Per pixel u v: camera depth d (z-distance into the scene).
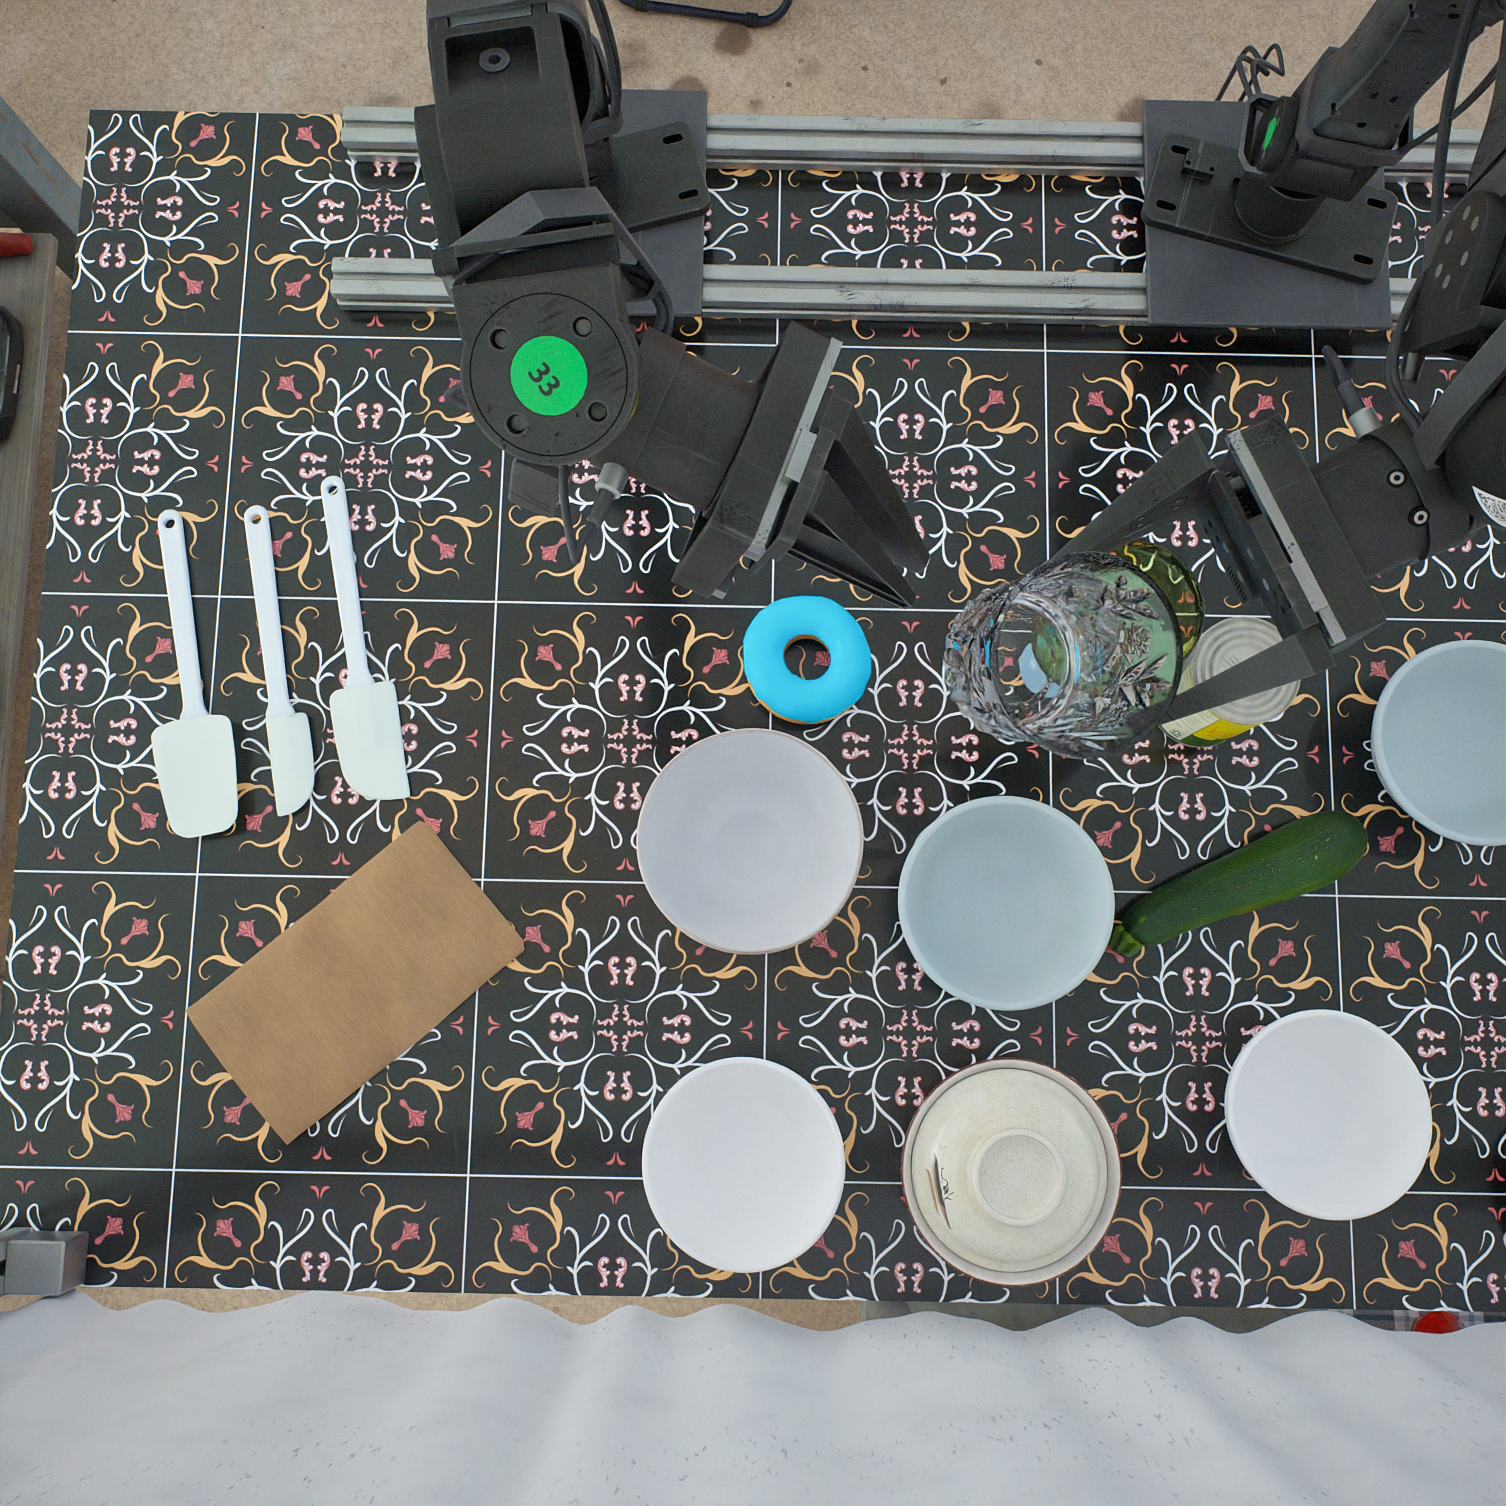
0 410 1.669
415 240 1.070
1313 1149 0.961
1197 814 1.006
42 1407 0.734
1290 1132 0.963
